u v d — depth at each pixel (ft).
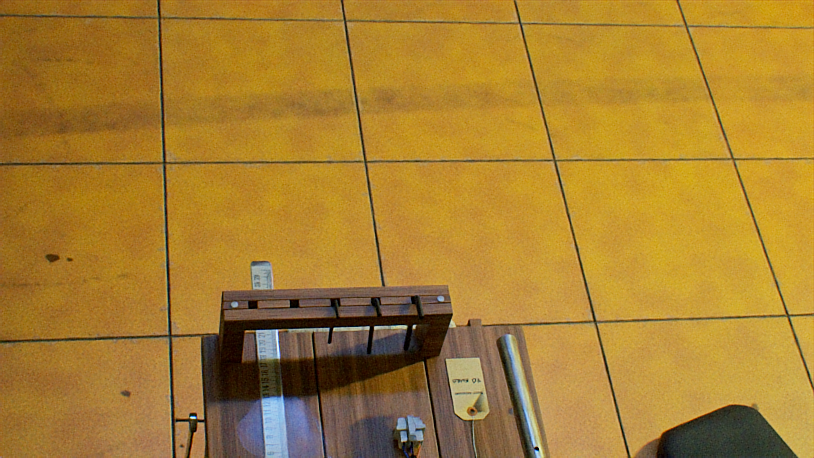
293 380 4.958
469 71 8.067
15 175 7.082
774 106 8.302
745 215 7.727
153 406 6.404
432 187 7.483
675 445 6.550
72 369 6.454
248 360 4.979
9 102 7.369
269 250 7.052
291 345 5.047
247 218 7.154
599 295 7.218
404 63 8.021
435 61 8.072
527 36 8.327
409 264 7.142
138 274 6.835
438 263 7.176
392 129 7.693
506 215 7.447
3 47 7.599
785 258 7.580
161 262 6.901
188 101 7.576
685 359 7.056
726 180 7.867
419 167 7.555
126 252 6.903
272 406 4.876
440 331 4.976
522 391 4.700
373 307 4.849
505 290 7.139
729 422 6.674
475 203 7.463
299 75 7.829
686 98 8.222
